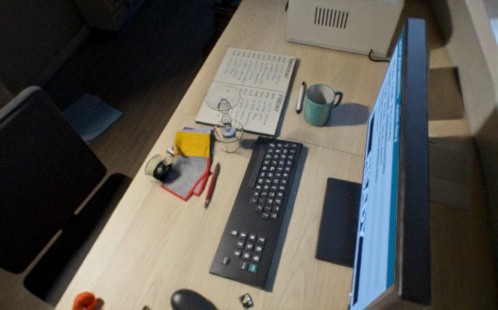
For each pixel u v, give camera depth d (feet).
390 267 1.381
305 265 2.550
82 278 2.580
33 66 7.037
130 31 8.289
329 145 3.150
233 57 3.822
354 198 2.794
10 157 3.003
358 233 2.300
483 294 2.377
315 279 2.490
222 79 3.634
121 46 7.983
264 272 2.474
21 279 5.040
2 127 2.872
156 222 2.806
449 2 3.766
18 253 3.372
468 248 2.560
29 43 6.824
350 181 2.886
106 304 2.466
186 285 2.512
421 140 1.600
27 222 3.344
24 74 6.888
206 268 2.575
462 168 2.935
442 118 3.259
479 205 2.747
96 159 3.940
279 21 4.235
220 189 2.948
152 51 7.824
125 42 8.059
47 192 3.441
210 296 2.461
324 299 2.411
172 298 2.360
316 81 3.620
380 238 1.649
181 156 3.018
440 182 2.871
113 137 6.462
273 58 3.779
